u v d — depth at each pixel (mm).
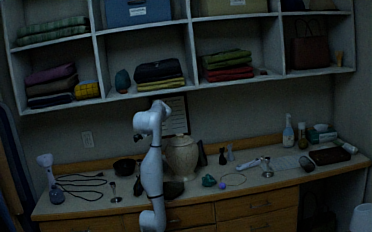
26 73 1767
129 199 1706
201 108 2092
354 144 1967
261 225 1784
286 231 1826
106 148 2093
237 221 1752
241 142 2164
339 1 1795
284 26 1996
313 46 1832
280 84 2110
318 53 1846
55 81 1661
